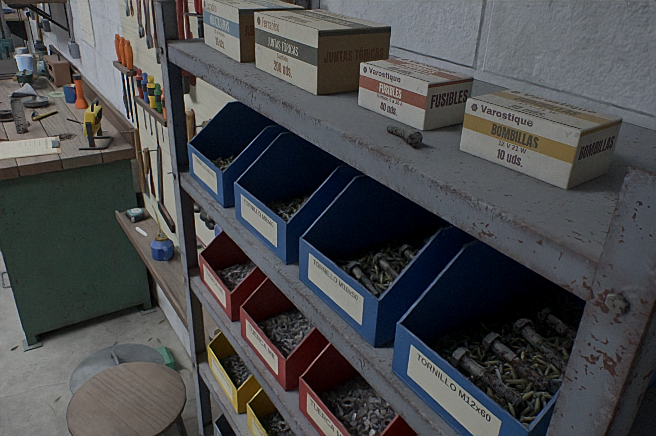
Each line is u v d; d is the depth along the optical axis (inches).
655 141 19.79
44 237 94.19
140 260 105.95
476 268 21.38
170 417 57.53
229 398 42.11
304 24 23.98
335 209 25.94
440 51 30.57
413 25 31.92
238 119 37.64
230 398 41.87
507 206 14.47
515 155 16.57
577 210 14.39
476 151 17.69
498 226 14.30
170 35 35.08
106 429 55.88
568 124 15.21
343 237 27.00
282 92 24.23
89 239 98.70
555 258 13.01
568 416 13.53
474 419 17.56
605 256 11.71
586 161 15.62
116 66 82.72
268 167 31.72
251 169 31.12
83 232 97.57
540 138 15.75
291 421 30.30
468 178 16.10
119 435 55.27
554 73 24.95
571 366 13.12
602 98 23.29
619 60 22.33
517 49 26.33
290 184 33.11
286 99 23.22
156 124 74.75
